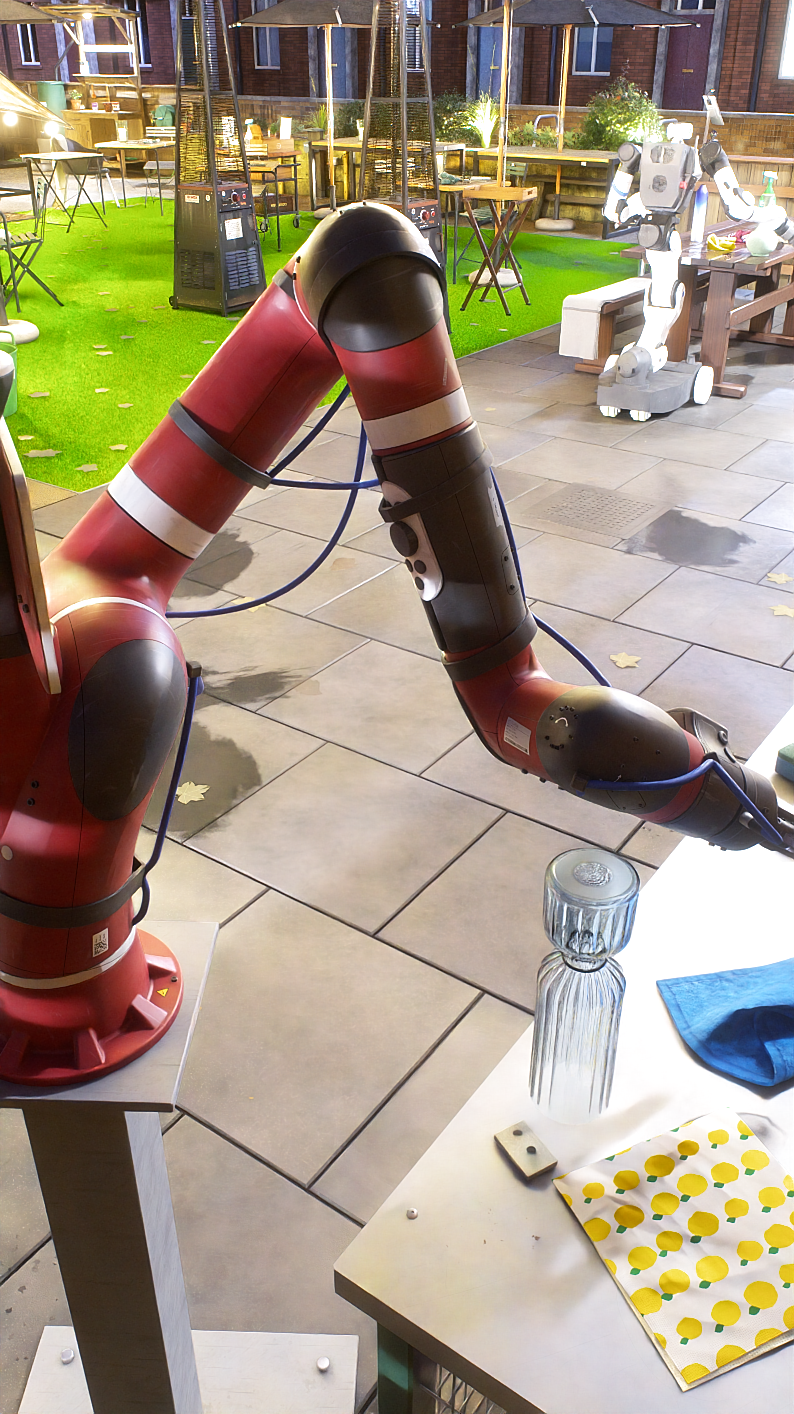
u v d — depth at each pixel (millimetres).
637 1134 1003
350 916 2649
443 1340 843
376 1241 912
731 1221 926
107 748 912
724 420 6152
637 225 12363
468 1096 2198
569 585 4271
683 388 6196
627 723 903
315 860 2831
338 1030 2344
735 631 3942
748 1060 1071
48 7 16479
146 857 2840
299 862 2823
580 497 5086
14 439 5824
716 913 1258
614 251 11145
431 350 906
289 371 1059
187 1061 2271
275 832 2930
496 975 2484
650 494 5137
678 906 1268
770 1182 958
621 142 12570
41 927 968
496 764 3210
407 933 2600
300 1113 2162
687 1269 890
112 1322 1280
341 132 14513
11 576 851
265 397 1056
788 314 7570
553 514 4908
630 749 900
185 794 3073
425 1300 870
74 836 928
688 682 3626
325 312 905
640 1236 914
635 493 5148
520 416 6206
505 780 3140
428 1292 875
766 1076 1053
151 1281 1241
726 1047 1082
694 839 1375
